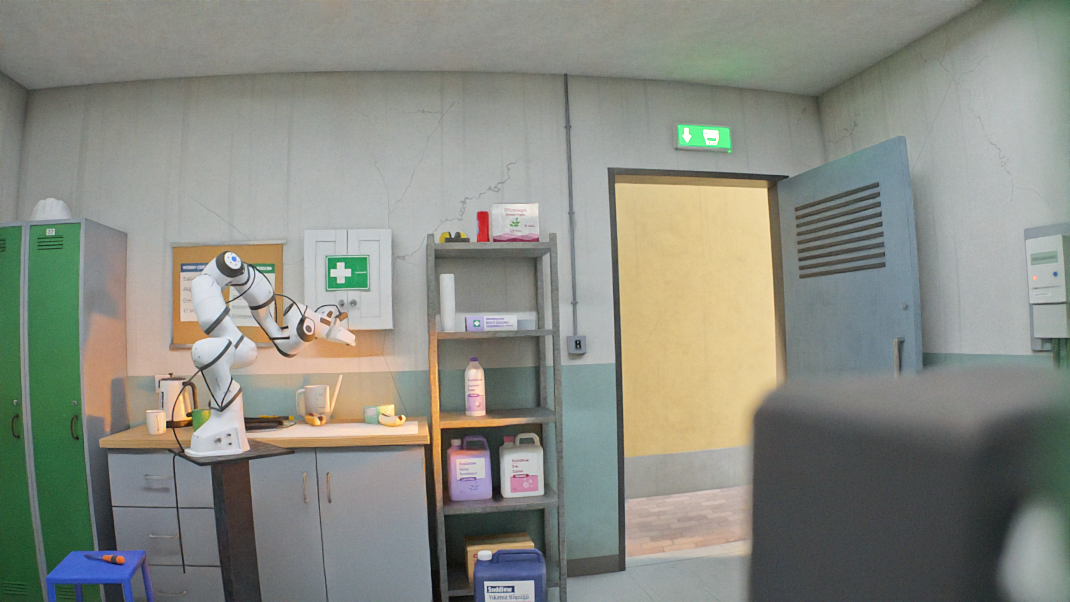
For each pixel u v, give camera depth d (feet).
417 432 8.310
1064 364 6.577
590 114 10.820
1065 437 0.649
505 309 10.407
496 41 9.363
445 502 9.200
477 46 9.514
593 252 10.708
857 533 0.846
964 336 8.314
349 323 9.449
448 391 10.185
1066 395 0.729
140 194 9.444
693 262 15.919
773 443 1.090
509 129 10.561
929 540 0.701
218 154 9.704
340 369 9.906
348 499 8.008
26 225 7.742
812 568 0.953
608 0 8.139
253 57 9.241
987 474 0.641
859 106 10.458
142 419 9.291
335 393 9.564
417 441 8.140
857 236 9.257
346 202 10.042
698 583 9.757
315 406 9.257
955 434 0.694
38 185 9.111
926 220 9.035
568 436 10.487
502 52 9.778
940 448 0.700
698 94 11.203
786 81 10.971
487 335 9.094
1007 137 7.330
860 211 9.159
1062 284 6.362
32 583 7.477
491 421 9.045
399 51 9.530
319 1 7.749
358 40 9.028
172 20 7.715
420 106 10.320
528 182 10.573
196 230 9.593
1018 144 7.156
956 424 0.705
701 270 15.947
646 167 10.949
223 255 7.121
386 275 9.579
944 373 1.177
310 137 9.983
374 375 9.995
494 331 9.114
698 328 15.859
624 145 10.899
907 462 0.752
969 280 8.200
